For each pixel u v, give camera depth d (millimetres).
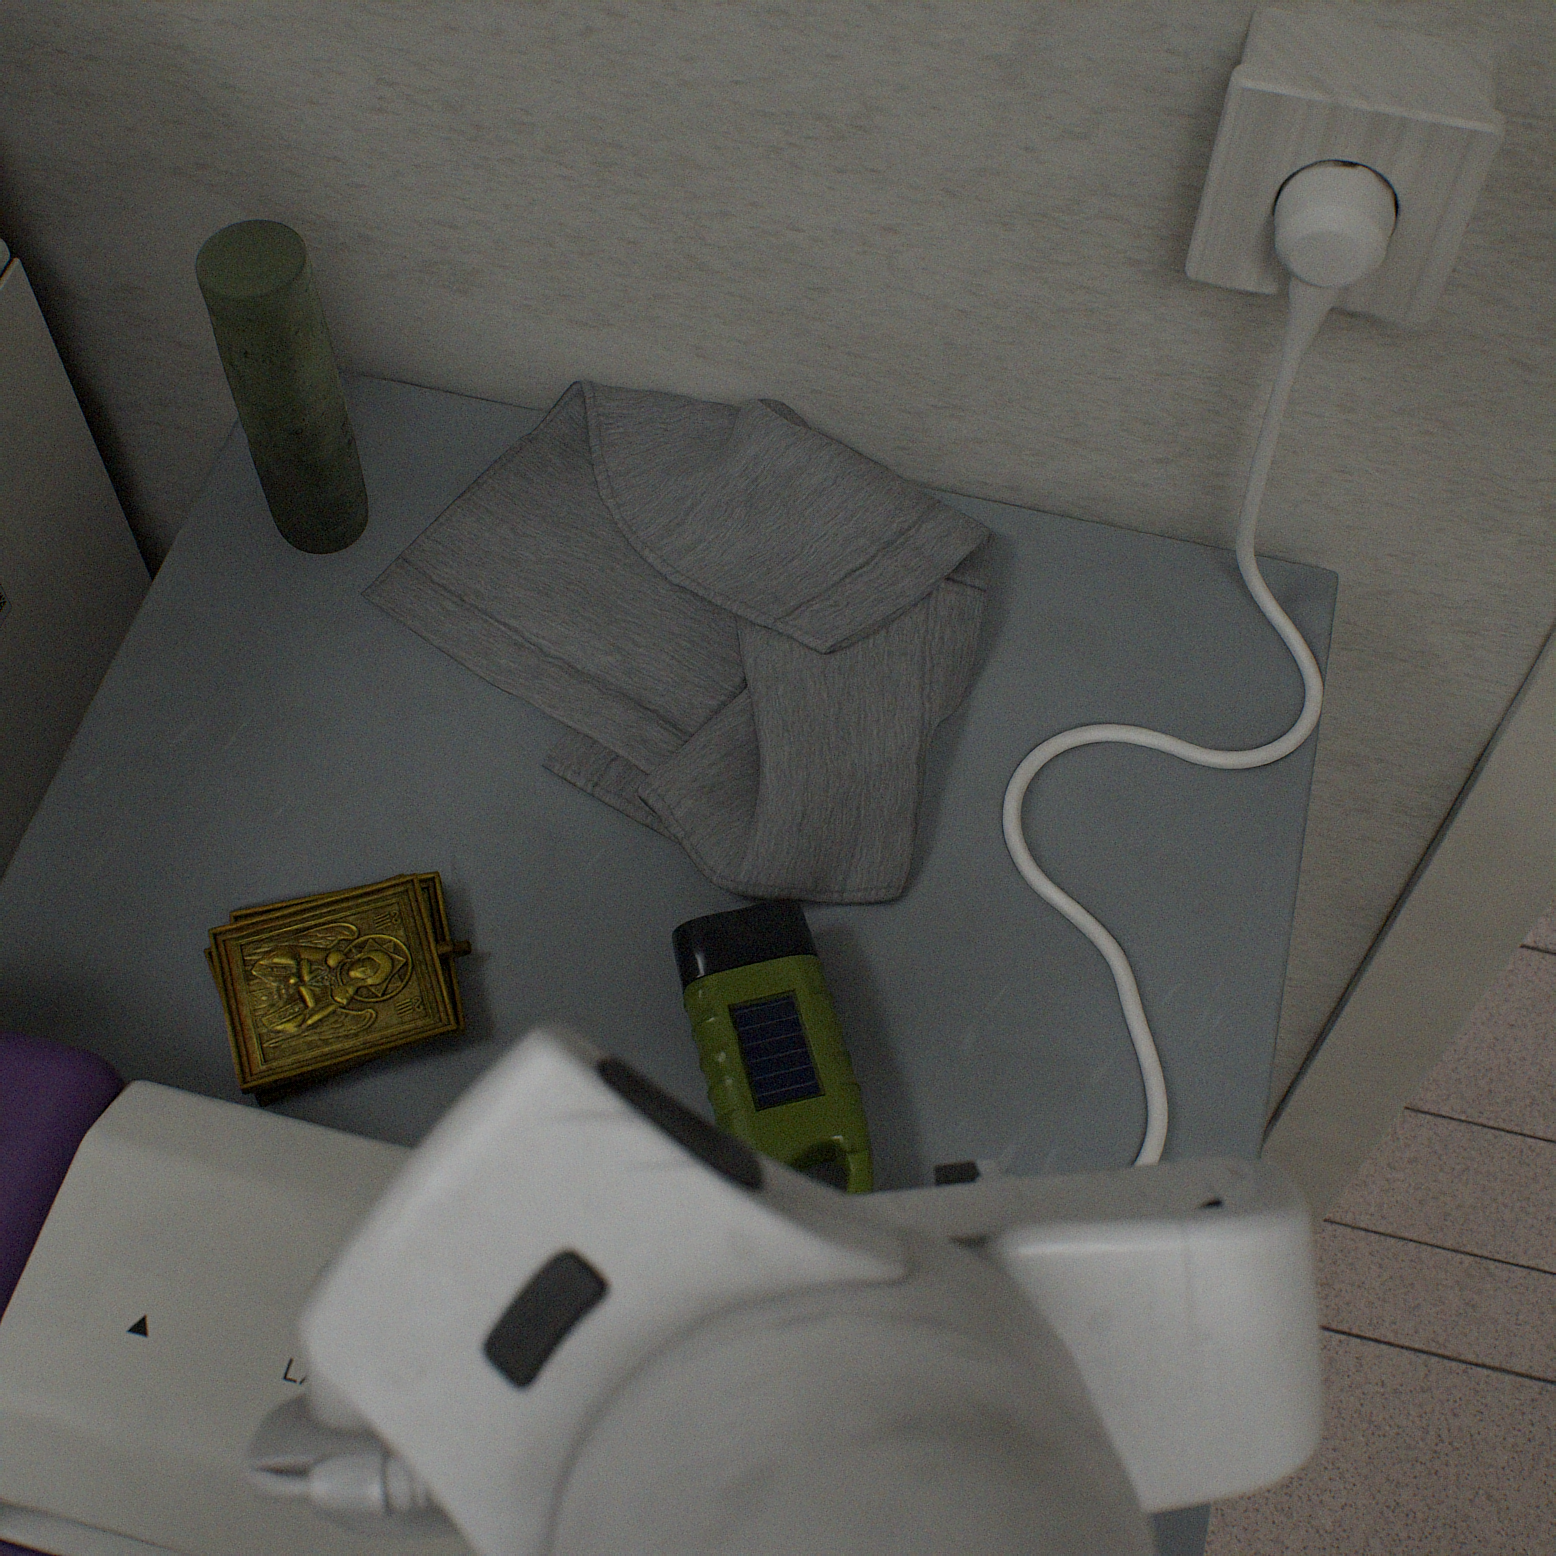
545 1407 300
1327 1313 1400
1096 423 817
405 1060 717
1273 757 780
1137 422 811
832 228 764
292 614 817
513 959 738
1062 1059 720
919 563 799
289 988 714
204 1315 580
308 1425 366
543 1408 301
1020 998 732
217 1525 560
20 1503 569
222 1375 571
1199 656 811
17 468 844
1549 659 851
